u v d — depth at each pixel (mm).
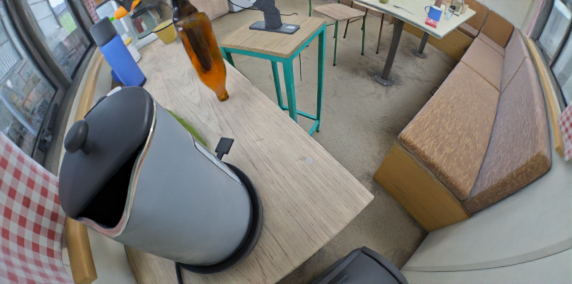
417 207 884
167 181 115
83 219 71
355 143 1259
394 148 819
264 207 285
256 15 2623
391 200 1032
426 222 871
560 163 175
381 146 1231
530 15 640
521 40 718
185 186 132
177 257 155
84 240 134
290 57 568
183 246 142
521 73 575
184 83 474
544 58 411
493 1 1083
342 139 1283
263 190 300
